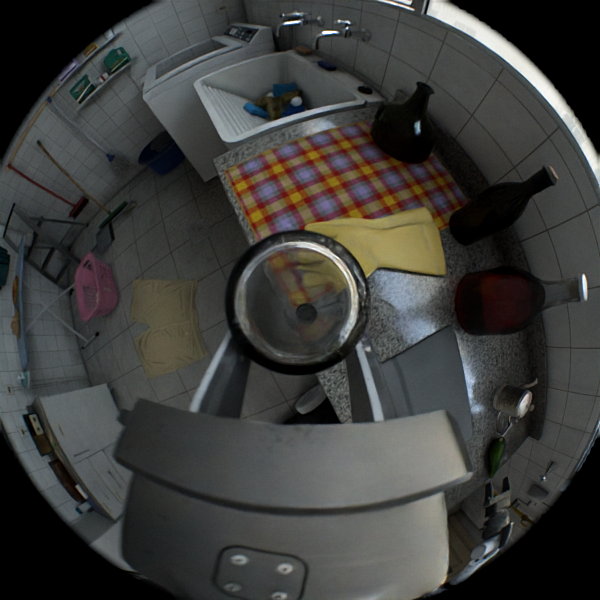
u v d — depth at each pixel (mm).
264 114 684
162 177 1412
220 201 1357
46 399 474
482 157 306
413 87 329
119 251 1361
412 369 360
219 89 600
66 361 1057
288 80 676
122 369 1265
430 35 117
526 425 322
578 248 130
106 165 1078
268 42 478
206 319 1280
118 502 495
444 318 376
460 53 111
